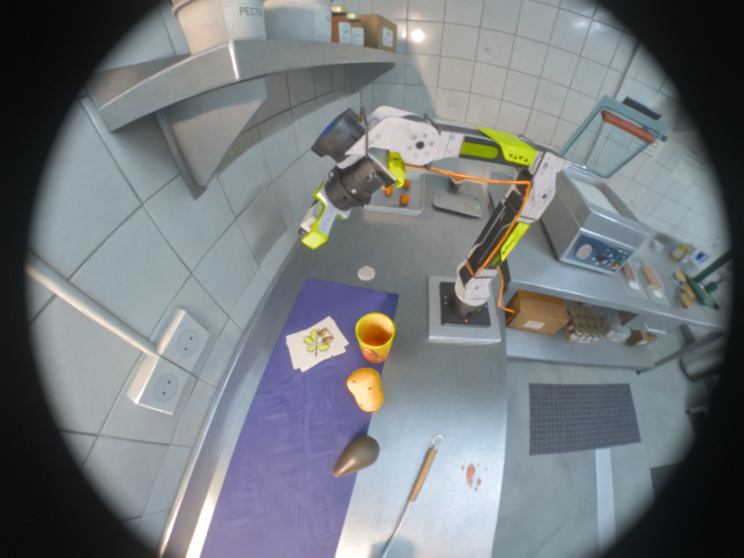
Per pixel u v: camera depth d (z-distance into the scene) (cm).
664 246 93.7
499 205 41.1
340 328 62.1
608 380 121.1
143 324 24.4
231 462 38.4
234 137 22.8
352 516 33.7
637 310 65.1
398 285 71.4
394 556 28.0
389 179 29.8
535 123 82.0
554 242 81.1
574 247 69.9
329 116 71.3
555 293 72.1
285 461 40.4
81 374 14.5
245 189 43.4
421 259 78.2
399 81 84.6
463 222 91.6
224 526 28.5
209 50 9.0
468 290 52.6
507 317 135.4
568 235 71.0
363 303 67.3
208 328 39.4
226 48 9.0
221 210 38.1
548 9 43.0
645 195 81.2
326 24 23.1
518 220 37.4
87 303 14.8
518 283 73.4
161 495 22.8
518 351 123.3
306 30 22.0
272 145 47.7
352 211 95.0
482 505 33.9
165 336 27.0
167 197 25.6
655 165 67.6
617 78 50.6
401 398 50.9
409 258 78.4
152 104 11.9
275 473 38.3
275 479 37.5
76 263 14.0
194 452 32.1
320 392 51.3
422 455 42.4
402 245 82.3
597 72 52.9
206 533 26.6
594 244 65.6
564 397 118.7
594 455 90.7
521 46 57.9
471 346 58.8
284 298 66.2
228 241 42.1
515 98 76.5
